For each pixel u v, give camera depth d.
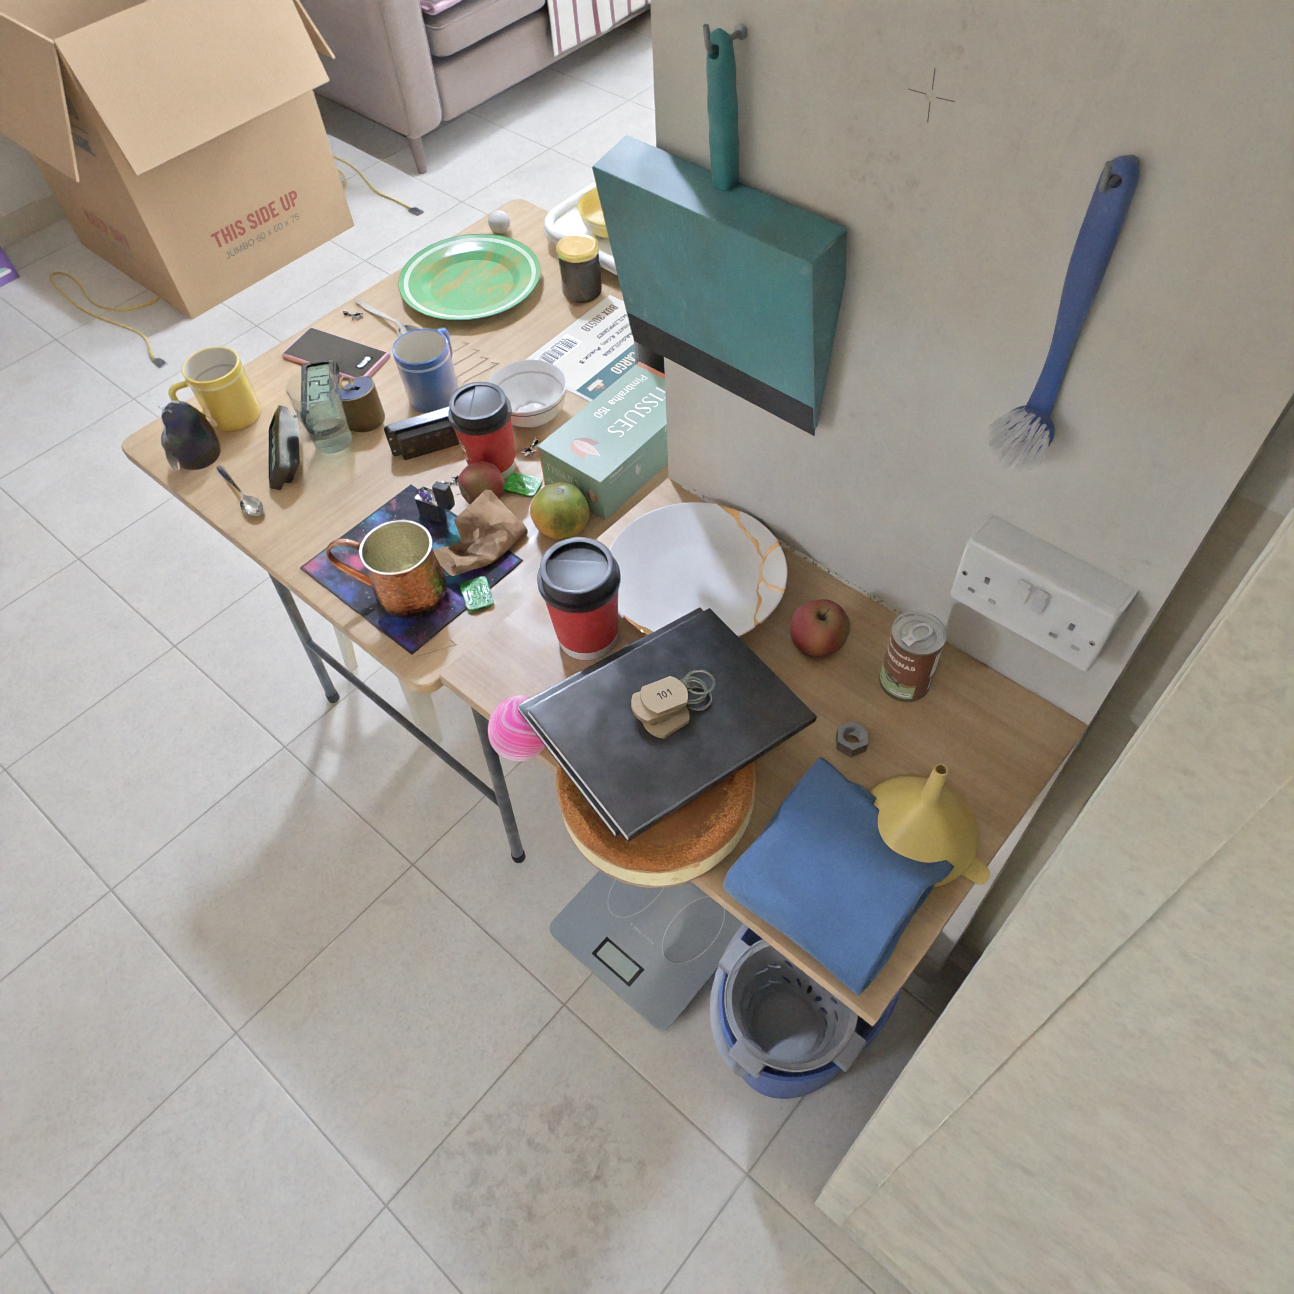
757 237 0.831
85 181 2.749
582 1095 1.648
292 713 2.102
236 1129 1.640
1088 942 0.492
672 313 1.002
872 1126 0.981
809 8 0.734
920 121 0.732
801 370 0.928
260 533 1.394
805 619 1.054
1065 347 0.755
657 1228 1.535
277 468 1.403
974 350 0.828
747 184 0.876
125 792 2.009
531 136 3.420
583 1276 1.503
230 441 1.505
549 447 1.364
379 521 1.395
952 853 0.928
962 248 0.775
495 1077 1.670
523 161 3.330
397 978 1.771
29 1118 1.663
